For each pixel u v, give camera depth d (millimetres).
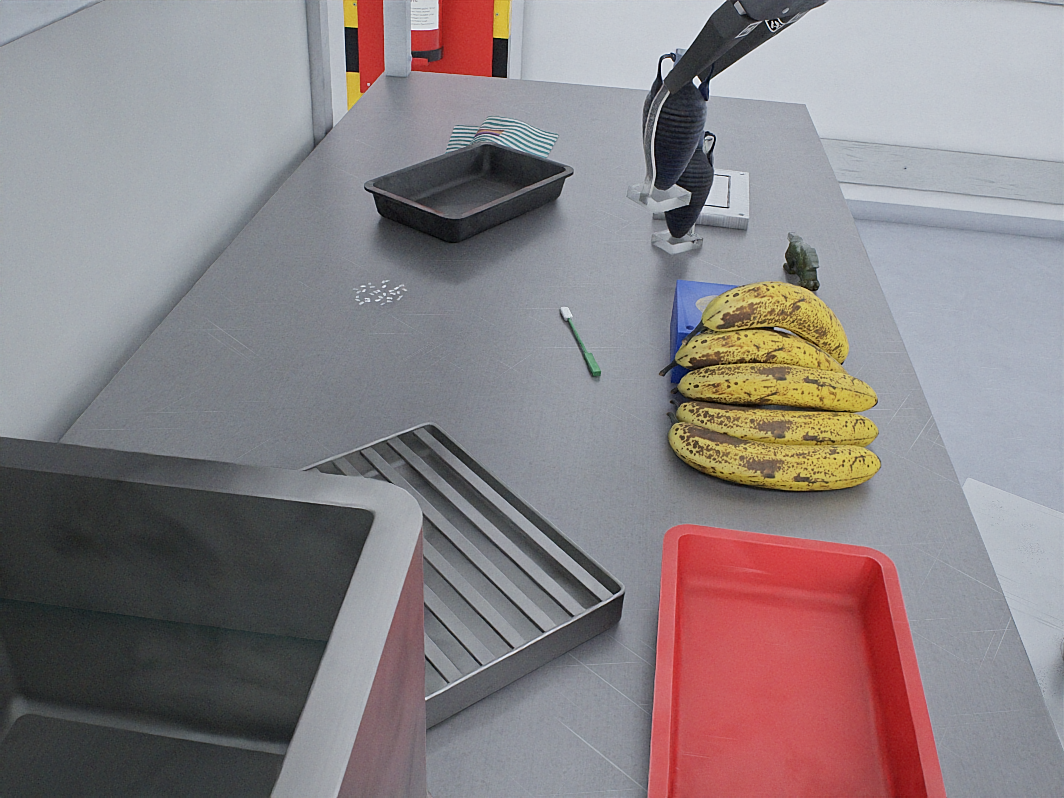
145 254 1018
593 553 740
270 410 873
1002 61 3350
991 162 3519
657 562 735
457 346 981
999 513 1031
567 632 643
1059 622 900
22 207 793
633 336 1016
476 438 854
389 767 292
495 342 992
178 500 319
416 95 1669
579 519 772
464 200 1287
